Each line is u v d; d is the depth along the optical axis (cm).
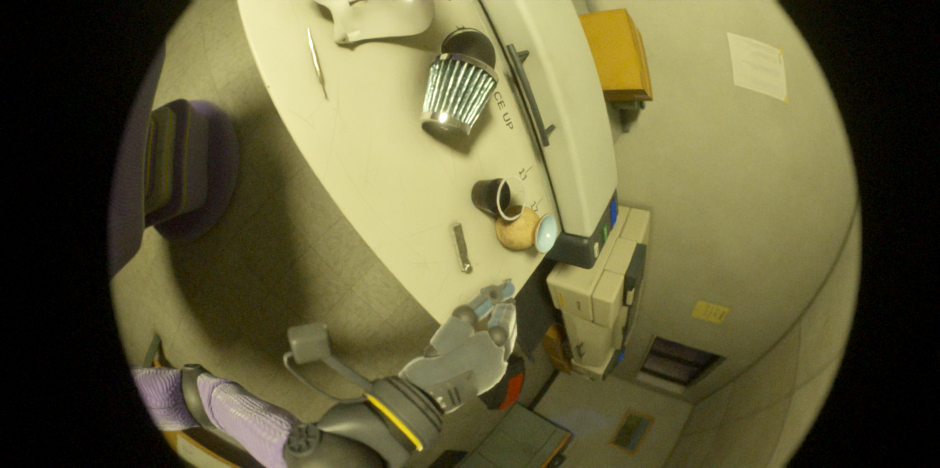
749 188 57.7
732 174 62.2
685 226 97.4
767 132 37.1
